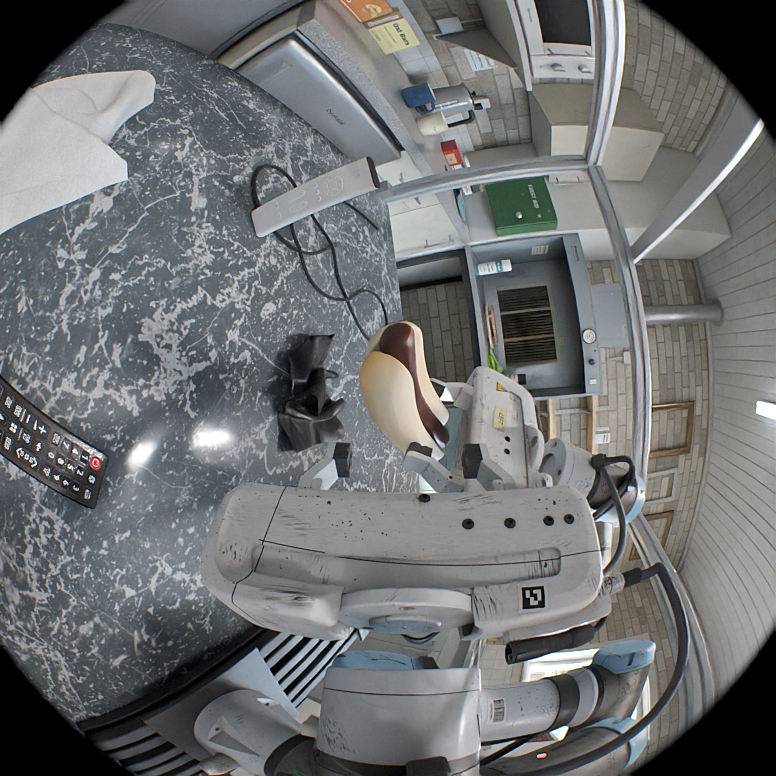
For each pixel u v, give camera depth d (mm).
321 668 318
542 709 115
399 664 177
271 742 117
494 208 1330
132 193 188
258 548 126
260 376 361
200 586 234
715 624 519
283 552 125
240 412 328
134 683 107
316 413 390
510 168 617
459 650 1152
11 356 96
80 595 112
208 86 229
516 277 1842
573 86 700
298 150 432
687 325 1432
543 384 1832
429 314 2290
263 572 115
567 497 139
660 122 662
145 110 161
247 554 120
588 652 1179
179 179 237
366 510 143
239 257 332
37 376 122
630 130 655
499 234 1419
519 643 89
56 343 139
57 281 134
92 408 171
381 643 1283
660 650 786
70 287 147
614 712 84
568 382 1760
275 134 374
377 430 636
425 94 632
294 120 415
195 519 252
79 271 153
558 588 98
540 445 241
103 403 182
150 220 215
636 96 549
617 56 142
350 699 63
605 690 107
